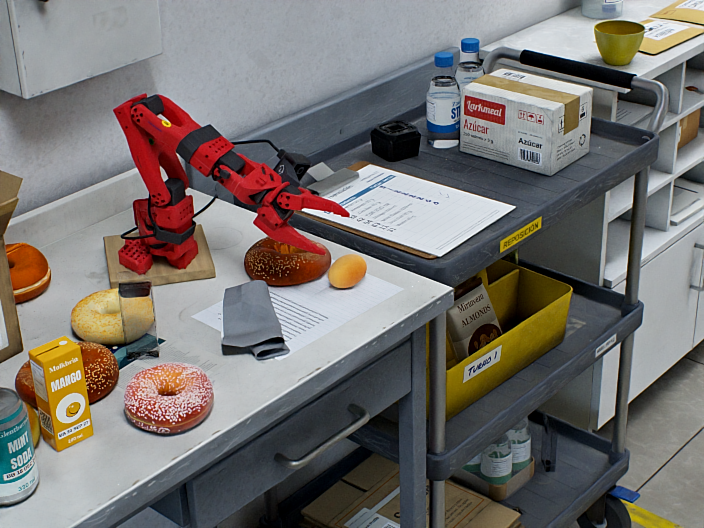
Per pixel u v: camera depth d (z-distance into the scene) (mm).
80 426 1400
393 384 1717
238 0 2041
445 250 1872
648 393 3050
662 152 2741
